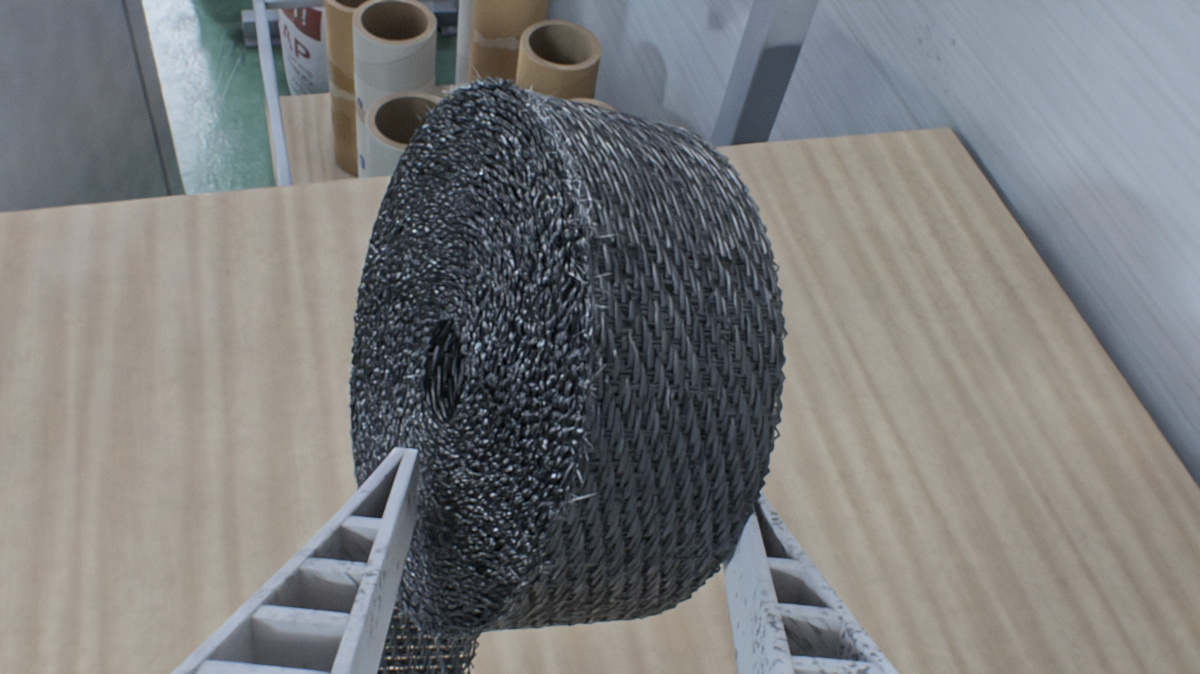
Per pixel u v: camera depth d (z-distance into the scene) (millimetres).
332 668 139
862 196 695
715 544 169
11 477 483
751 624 156
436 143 196
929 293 648
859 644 145
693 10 1217
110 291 557
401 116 1093
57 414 507
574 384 149
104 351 534
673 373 152
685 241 158
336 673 127
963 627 508
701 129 1243
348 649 132
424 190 198
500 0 1228
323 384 541
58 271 560
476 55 1311
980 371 614
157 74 1430
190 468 500
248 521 488
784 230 663
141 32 1355
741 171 692
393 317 208
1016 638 509
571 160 154
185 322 552
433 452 189
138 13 1335
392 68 1146
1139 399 646
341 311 572
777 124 1058
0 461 487
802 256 651
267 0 1503
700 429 156
